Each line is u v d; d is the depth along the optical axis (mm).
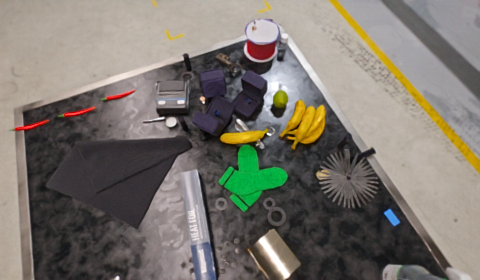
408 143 1790
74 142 919
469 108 1910
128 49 2189
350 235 777
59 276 735
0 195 1653
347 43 2198
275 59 1080
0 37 2261
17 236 1545
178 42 2220
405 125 1852
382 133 1825
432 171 1701
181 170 870
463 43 2192
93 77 2062
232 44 1118
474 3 2410
